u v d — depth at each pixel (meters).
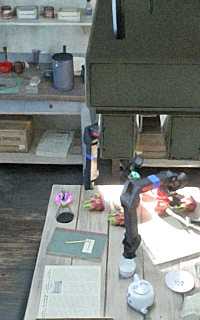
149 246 2.517
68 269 2.355
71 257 2.462
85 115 3.919
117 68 0.391
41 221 3.910
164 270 2.389
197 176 4.405
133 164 2.568
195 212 2.754
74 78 4.062
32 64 4.322
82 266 2.370
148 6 0.504
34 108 3.918
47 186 4.302
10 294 3.288
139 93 0.403
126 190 2.289
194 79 0.393
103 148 0.438
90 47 0.408
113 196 2.827
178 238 2.564
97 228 2.650
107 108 0.413
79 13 3.954
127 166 2.602
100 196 2.737
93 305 2.172
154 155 4.264
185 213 2.747
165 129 0.443
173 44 0.411
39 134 4.629
